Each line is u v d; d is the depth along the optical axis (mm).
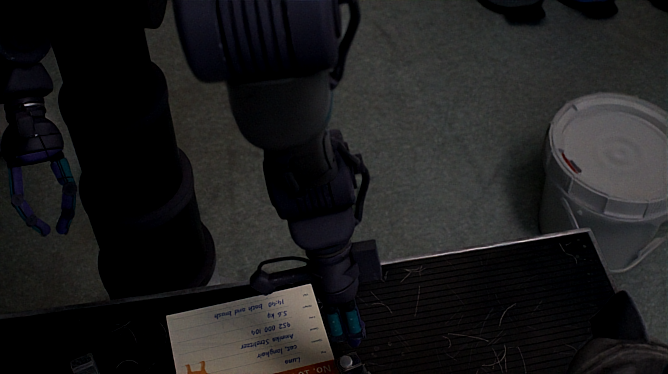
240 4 420
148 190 926
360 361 764
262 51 434
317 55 438
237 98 479
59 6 740
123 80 818
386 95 2159
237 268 1821
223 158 2028
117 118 848
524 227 1880
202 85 2195
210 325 828
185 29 426
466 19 2355
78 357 774
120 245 978
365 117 2109
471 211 1912
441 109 2124
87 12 744
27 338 820
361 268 695
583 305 836
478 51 2266
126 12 743
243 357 805
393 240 1863
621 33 2313
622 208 1596
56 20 755
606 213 1615
